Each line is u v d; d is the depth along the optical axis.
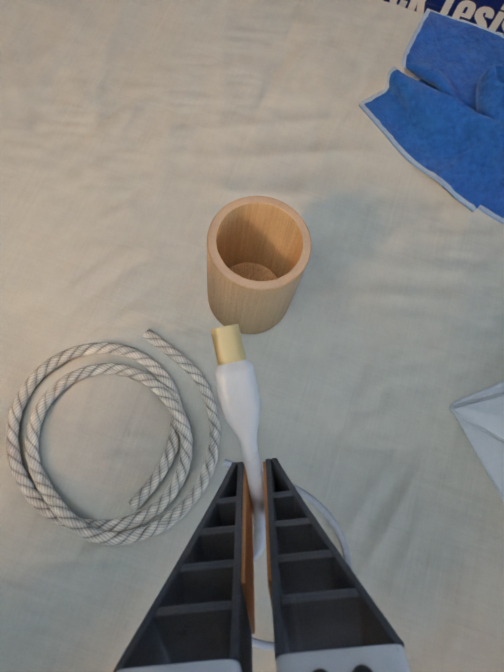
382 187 0.442
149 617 0.112
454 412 0.378
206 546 0.137
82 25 0.466
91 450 0.354
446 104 0.445
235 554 0.126
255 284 0.291
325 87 0.470
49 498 0.329
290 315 0.398
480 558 0.355
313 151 0.447
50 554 0.331
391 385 0.388
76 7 0.472
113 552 0.335
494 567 0.354
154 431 0.361
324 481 0.362
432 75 0.464
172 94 0.452
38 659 0.313
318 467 0.364
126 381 0.370
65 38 0.460
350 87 0.473
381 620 0.104
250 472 0.153
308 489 0.359
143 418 0.363
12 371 0.365
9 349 0.370
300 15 0.495
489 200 0.446
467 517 0.363
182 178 0.427
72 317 0.381
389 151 0.455
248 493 0.157
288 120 0.455
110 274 0.395
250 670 0.116
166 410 0.367
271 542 0.128
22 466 0.340
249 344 0.388
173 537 0.341
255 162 0.438
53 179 0.415
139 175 0.424
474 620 0.343
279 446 0.366
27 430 0.345
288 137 0.449
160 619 0.113
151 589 0.331
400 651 0.098
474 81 0.486
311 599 0.111
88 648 0.317
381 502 0.361
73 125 0.433
